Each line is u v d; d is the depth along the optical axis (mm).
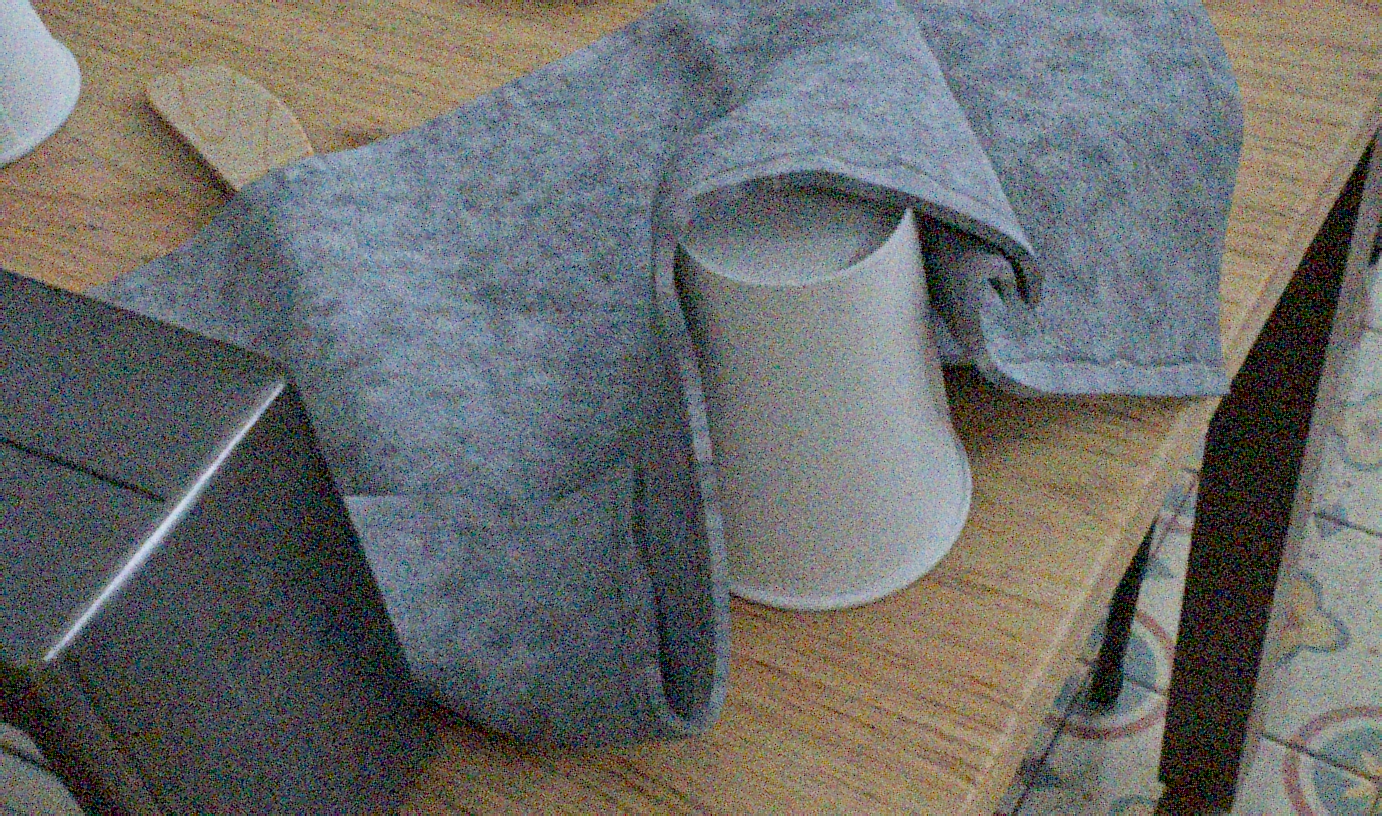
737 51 666
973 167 481
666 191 459
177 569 375
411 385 567
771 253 460
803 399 466
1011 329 505
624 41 691
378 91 696
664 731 460
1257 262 585
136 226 660
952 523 528
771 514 497
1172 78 545
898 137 466
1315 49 647
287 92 701
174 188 672
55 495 376
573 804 486
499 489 541
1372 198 869
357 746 462
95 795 388
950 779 478
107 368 399
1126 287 531
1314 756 1289
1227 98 547
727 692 503
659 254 440
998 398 561
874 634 510
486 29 713
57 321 410
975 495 538
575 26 708
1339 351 954
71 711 363
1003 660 500
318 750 445
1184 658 1157
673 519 475
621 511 514
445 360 582
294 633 421
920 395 486
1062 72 539
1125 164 526
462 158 657
